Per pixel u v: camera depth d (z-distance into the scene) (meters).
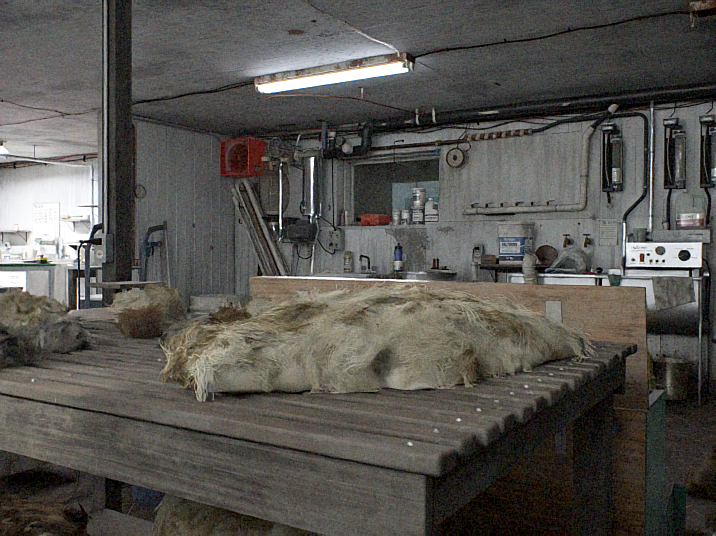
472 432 0.719
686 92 4.797
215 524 1.491
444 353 0.942
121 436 0.855
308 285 2.220
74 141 7.787
